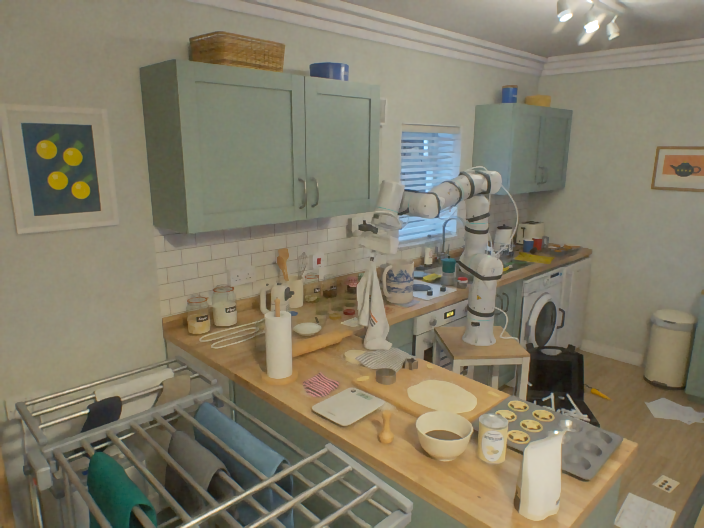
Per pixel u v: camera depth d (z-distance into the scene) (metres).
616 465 1.349
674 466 2.820
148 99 2.034
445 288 2.935
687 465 2.830
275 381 1.792
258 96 2.095
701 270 3.714
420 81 3.276
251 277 2.572
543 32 3.294
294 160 2.272
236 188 2.098
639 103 3.829
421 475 1.303
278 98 2.165
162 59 2.110
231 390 1.923
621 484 2.667
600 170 4.107
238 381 1.871
